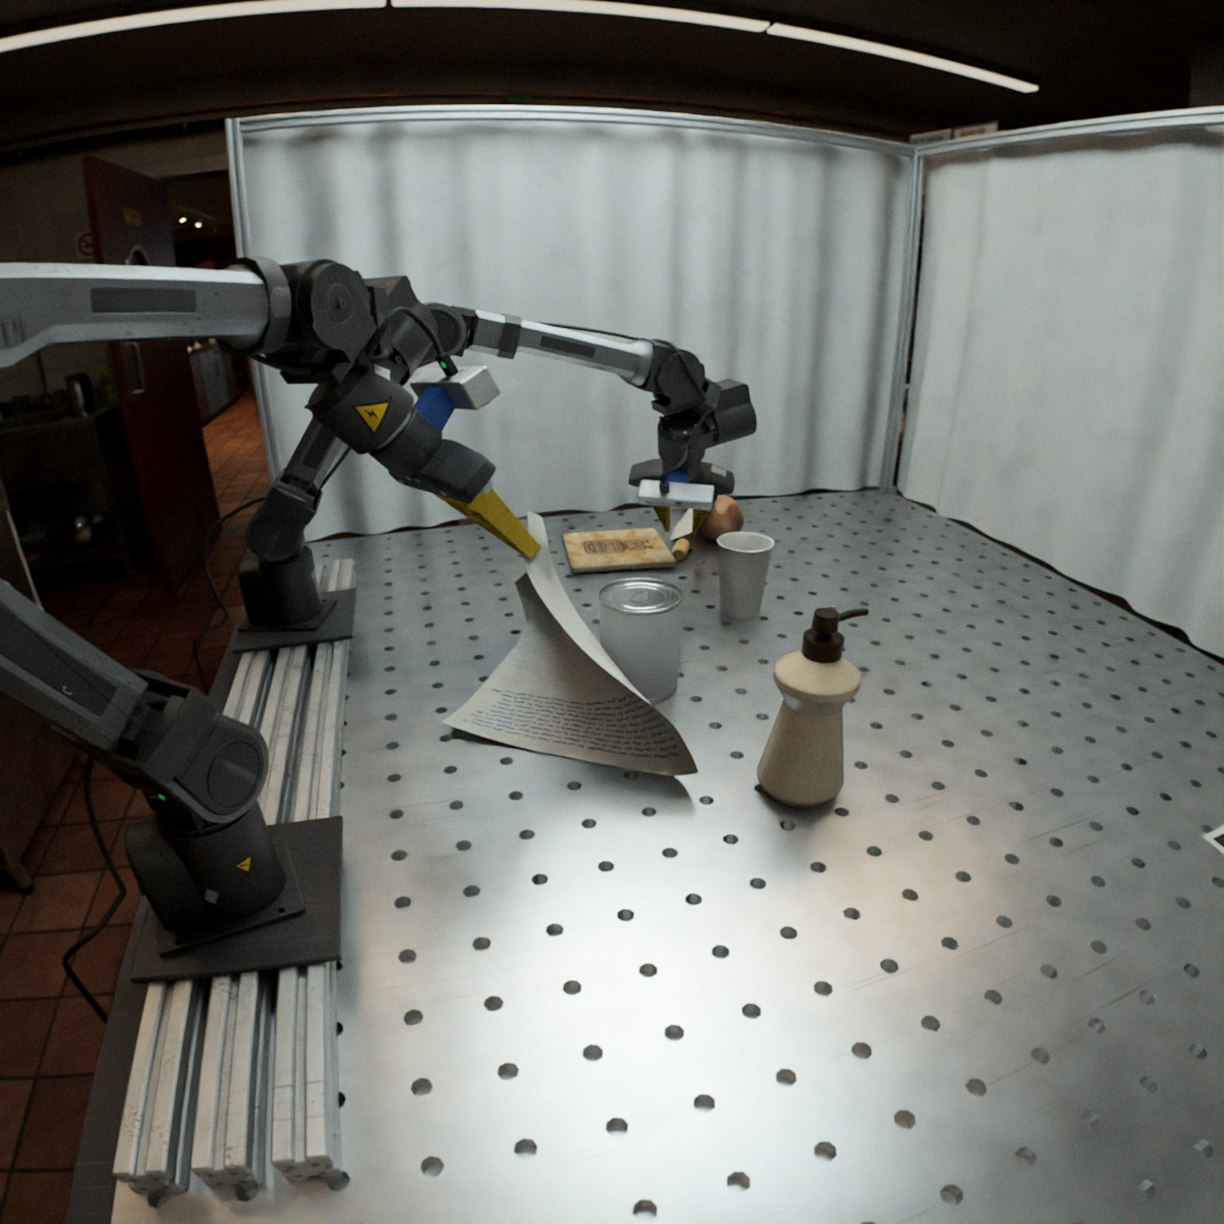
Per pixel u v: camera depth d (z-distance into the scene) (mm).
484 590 982
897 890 491
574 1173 315
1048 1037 367
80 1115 997
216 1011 364
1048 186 899
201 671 804
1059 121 3454
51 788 1646
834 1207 291
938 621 886
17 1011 1172
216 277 329
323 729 635
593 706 717
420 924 470
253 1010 368
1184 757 607
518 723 694
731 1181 318
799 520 1246
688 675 775
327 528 1195
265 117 840
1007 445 1108
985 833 538
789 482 1380
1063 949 426
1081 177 840
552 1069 372
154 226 2909
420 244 1025
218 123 2790
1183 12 1709
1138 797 561
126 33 2049
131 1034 371
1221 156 640
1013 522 1134
